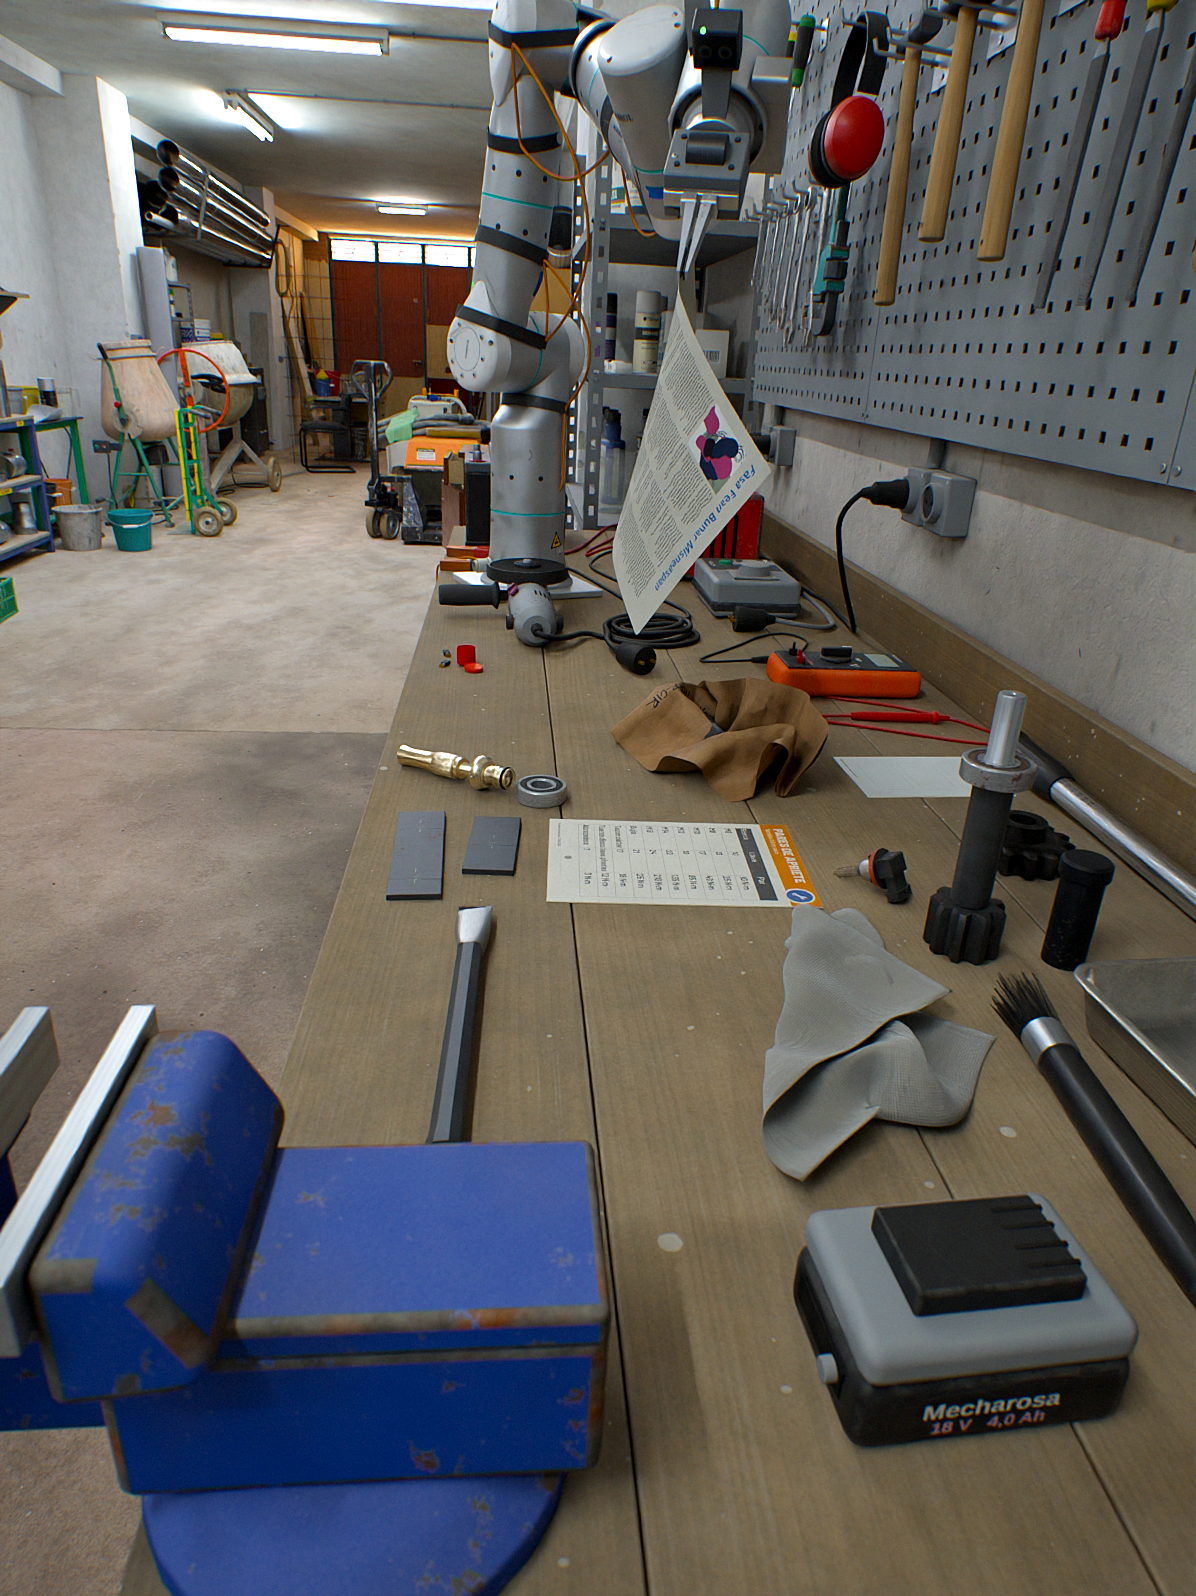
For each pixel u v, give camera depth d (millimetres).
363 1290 323
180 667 4287
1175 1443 398
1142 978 648
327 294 16742
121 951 2303
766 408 2377
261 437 9292
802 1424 398
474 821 882
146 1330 283
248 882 2621
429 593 5784
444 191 11476
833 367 1739
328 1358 318
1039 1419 395
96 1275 276
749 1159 530
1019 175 1108
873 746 1122
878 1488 377
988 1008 666
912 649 1408
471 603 1561
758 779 1013
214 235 9713
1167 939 759
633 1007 649
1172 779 856
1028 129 1090
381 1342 316
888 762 1070
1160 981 650
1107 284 943
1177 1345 439
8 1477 1240
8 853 2706
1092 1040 638
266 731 3634
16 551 5878
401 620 5188
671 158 964
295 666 4374
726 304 2825
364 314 16924
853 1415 383
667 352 928
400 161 9737
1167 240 858
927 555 1458
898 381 1448
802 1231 487
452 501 4176
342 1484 344
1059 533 1110
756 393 2278
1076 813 931
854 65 1465
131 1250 285
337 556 6661
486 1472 344
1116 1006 649
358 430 12102
